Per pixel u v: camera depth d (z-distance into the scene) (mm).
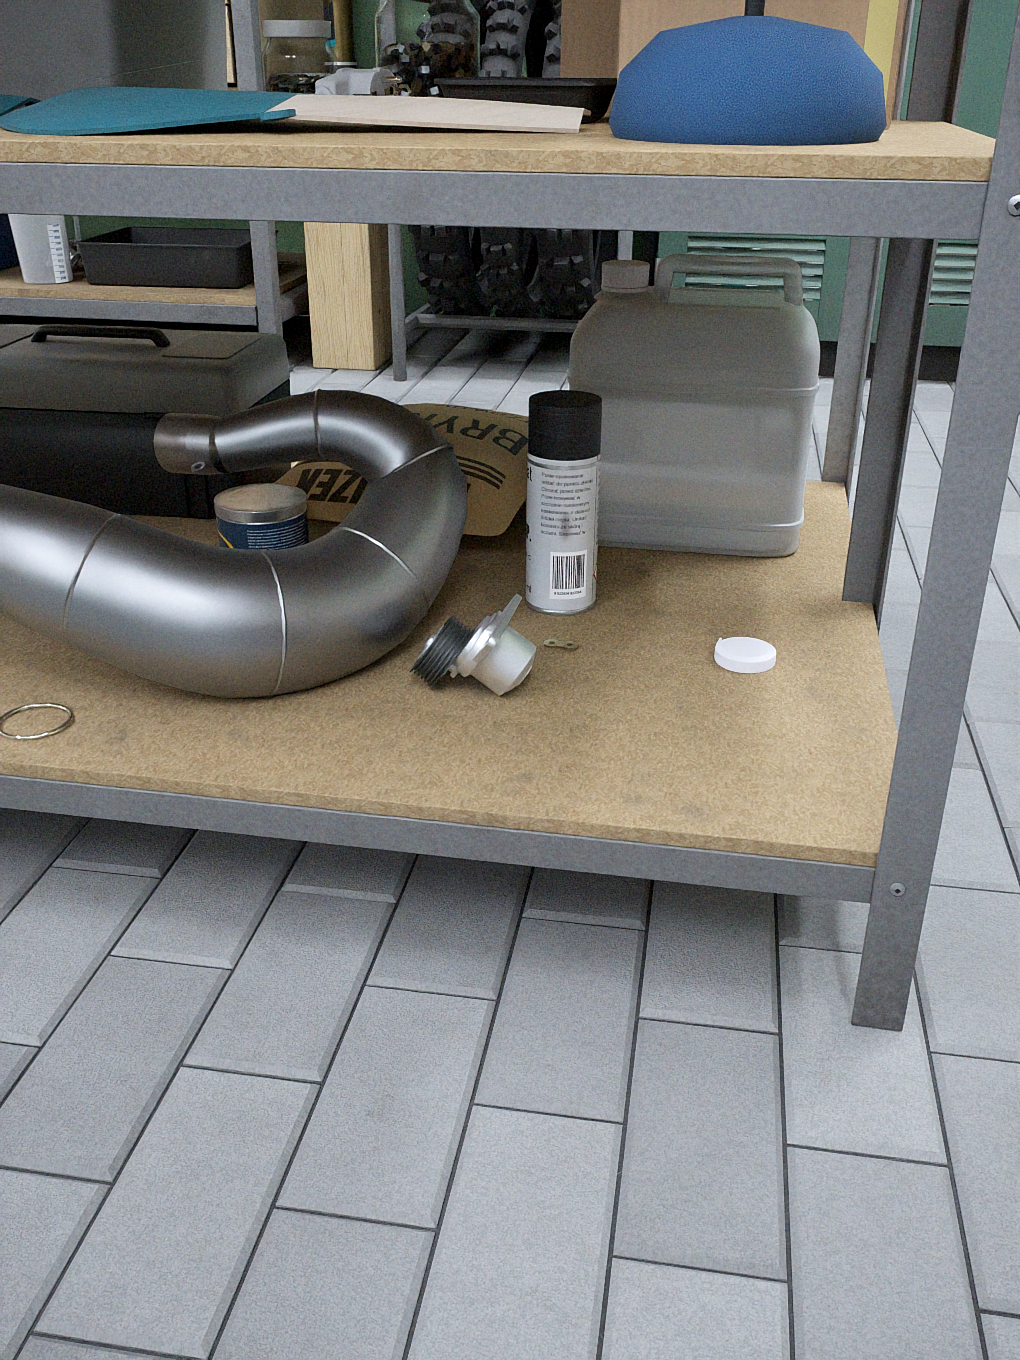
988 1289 684
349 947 943
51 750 928
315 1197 737
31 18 1233
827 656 1081
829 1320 667
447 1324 664
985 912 988
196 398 1384
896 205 642
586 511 1119
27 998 892
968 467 688
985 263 642
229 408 1384
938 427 2296
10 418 1427
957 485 694
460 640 994
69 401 1407
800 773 903
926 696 752
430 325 2672
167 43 1334
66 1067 831
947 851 1063
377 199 688
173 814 904
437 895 1003
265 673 963
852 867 820
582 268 2471
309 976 913
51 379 1400
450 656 986
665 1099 808
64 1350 648
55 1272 693
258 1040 854
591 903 995
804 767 911
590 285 2522
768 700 1006
